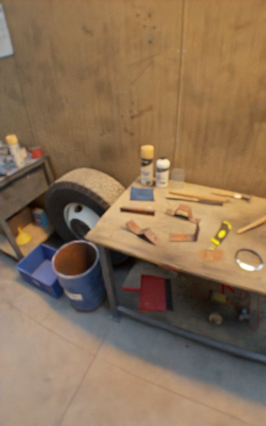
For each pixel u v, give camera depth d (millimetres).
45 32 969
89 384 962
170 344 1139
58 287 1373
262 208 934
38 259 1627
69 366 1037
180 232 814
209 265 671
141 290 1288
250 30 654
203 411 841
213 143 989
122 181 1382
